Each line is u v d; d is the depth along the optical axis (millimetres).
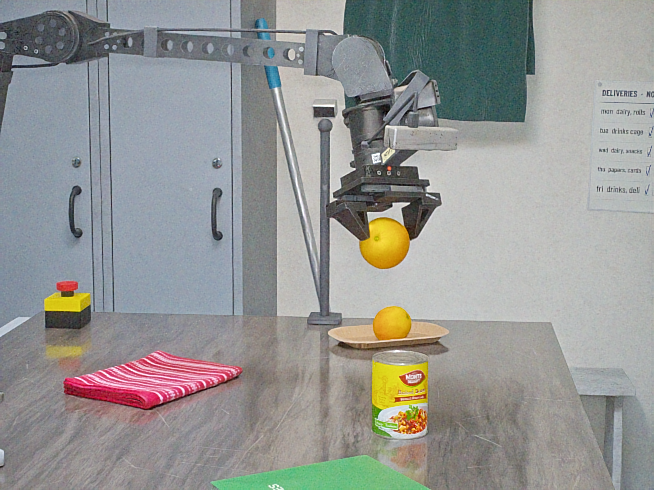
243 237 2624
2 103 1698
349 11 2887
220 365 1978
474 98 2875
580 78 2931
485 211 3003
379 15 2874
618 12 2899
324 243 2352
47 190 2650
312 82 3010
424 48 2879
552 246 2995
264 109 2848
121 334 2268
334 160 3030
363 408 1797
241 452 1597
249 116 2664
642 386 3016
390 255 1566
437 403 1823
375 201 1572
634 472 3048
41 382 1936
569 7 2911
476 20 2855
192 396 1858
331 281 3074
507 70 2857
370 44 1568
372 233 1567
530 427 1707
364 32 2897
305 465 1511
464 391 1889
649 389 3015
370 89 1574
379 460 1566
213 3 2549
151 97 2593
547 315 3020
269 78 2707
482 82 2869
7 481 1487
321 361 2072
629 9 2895
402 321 2175
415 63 2877
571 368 2979
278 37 3005
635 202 2953
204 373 1947
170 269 2641
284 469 1496
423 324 2293
